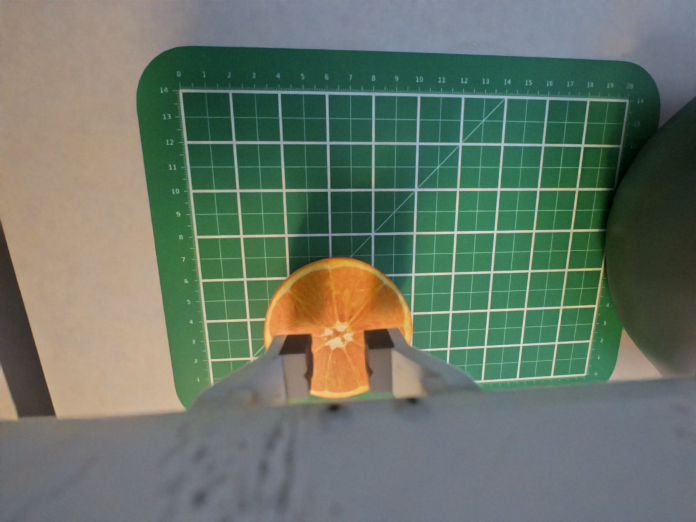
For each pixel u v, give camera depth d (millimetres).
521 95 129
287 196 129
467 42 126
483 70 126
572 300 151
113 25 115
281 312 106
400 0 121
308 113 124
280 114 123
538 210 140
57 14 113
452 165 133
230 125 122
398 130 128
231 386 62
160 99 118
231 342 140
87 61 116
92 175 124
